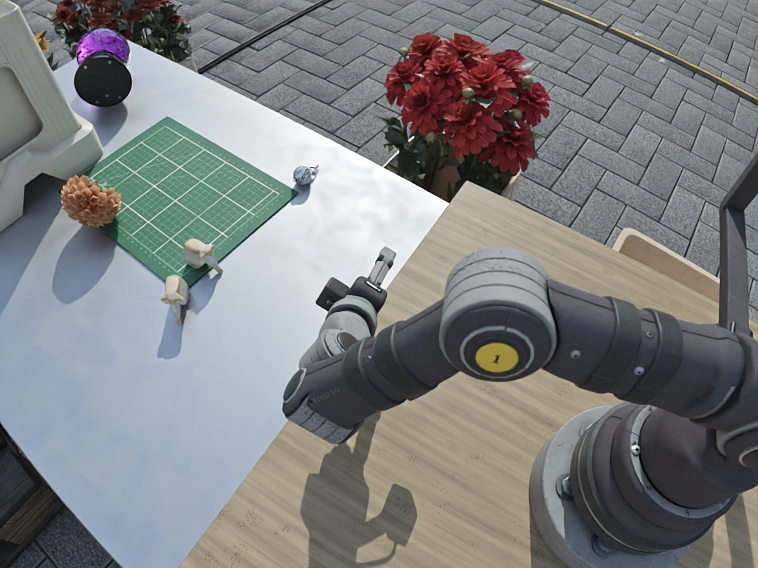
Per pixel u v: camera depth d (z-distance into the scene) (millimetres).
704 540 457
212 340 583
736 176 1580
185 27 1171
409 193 725
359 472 495
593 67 1894
